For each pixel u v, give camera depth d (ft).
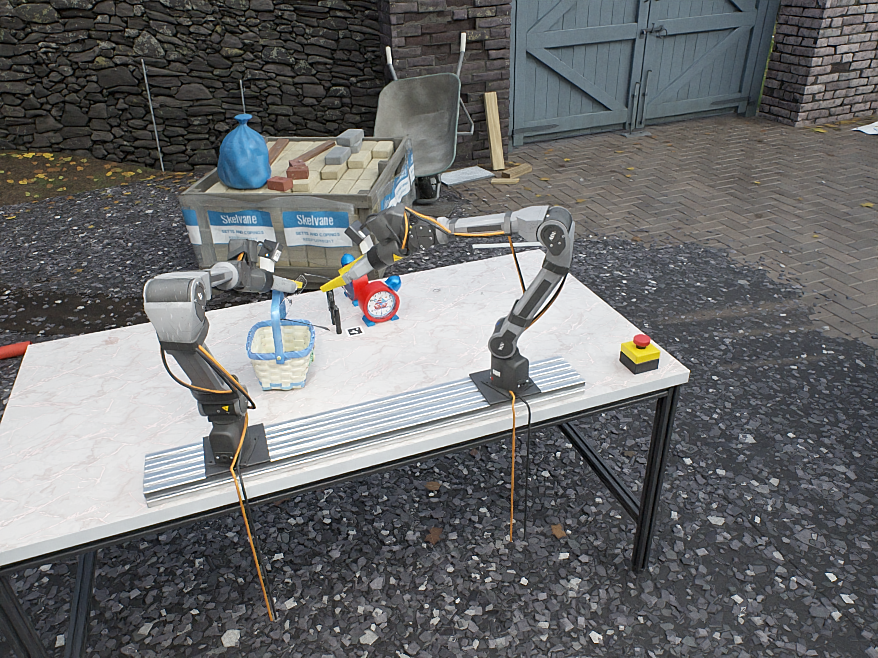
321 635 6.098
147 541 7.180
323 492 7.694
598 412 5.226
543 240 4.196
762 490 7.438
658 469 5.838
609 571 6.585
